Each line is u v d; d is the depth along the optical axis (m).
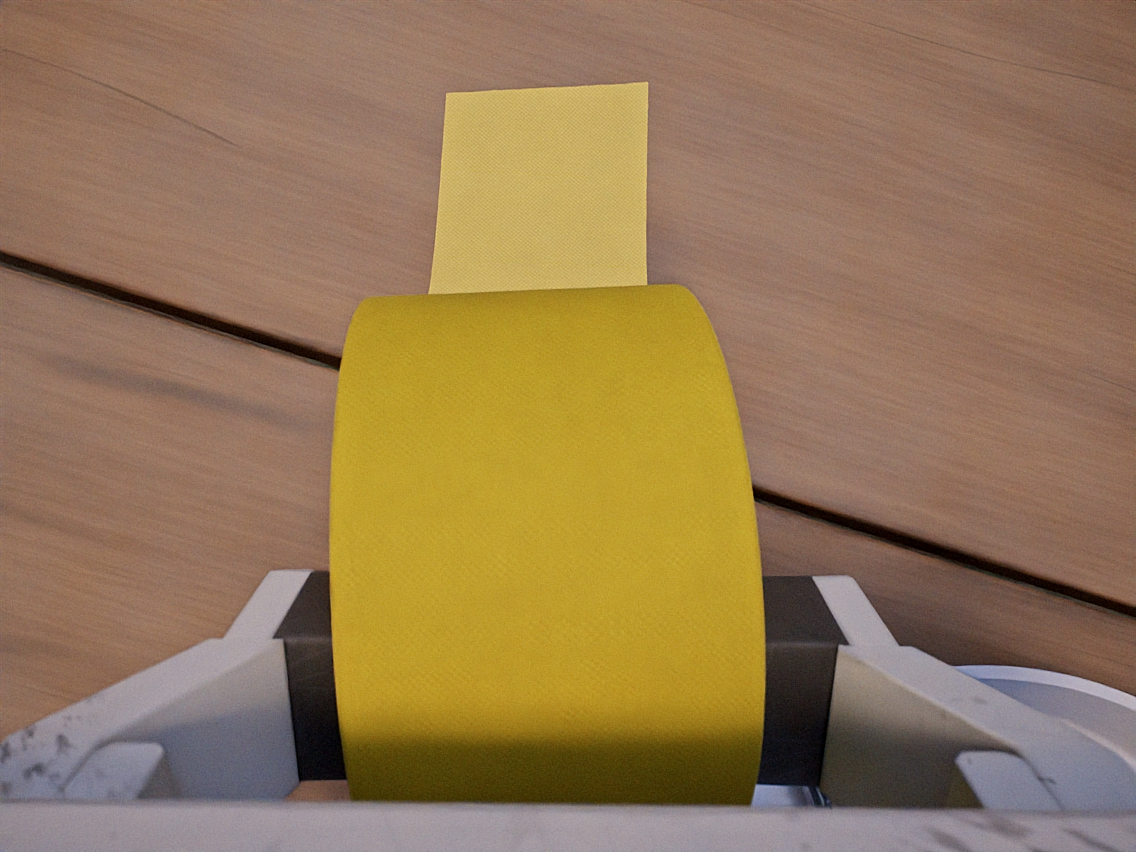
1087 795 0.063
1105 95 0.288
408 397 0.079
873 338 0.275
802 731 0.088
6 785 0.063
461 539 0.073
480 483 0.075
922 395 0.275
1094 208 0.284
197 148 0.265
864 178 0.279
